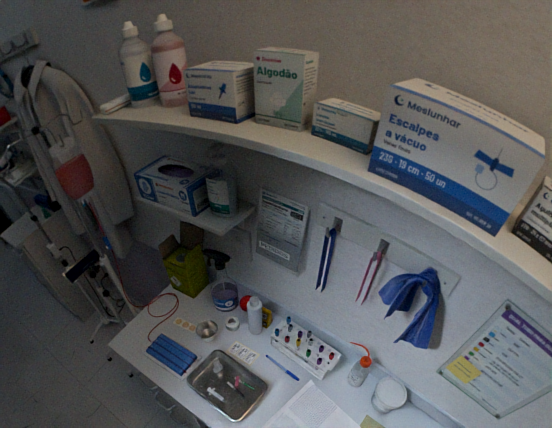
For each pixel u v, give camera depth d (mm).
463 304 576
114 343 1101
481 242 300
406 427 954
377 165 325
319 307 940
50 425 1927
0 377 2083
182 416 1504
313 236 713
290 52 272
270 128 394
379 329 837
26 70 531
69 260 1740
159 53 341
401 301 603
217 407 968
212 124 410
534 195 260
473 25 156
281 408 969
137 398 1958
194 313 1125
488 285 497
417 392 927
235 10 284
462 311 592
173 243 1019
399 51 249
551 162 245
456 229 311
